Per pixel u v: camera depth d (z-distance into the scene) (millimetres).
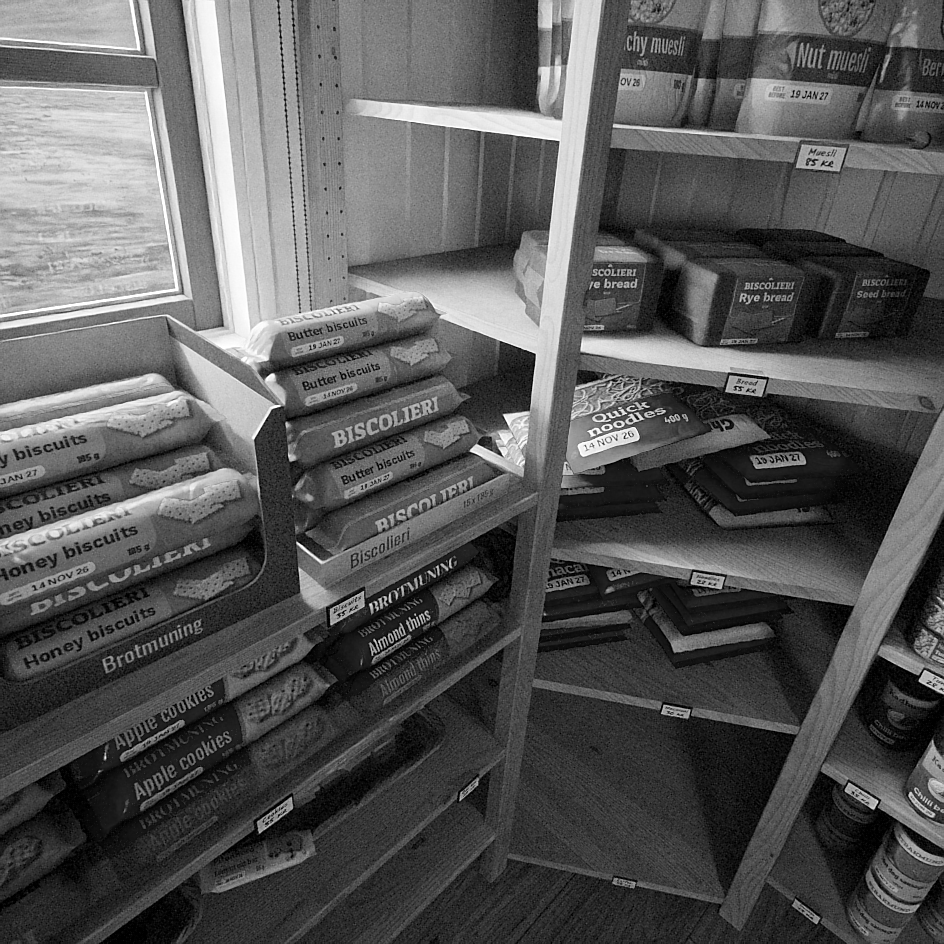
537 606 953
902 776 976
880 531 1003
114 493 547
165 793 629
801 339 860
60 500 524
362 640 779
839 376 771
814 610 1224
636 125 736
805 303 833
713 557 920
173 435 585
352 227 1054
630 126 703
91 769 597
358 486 683
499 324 859
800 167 648
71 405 580
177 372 695
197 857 642
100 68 803
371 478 692
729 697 1033
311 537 678
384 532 691
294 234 952
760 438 918
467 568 902
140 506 521
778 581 882
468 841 1171
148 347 672
